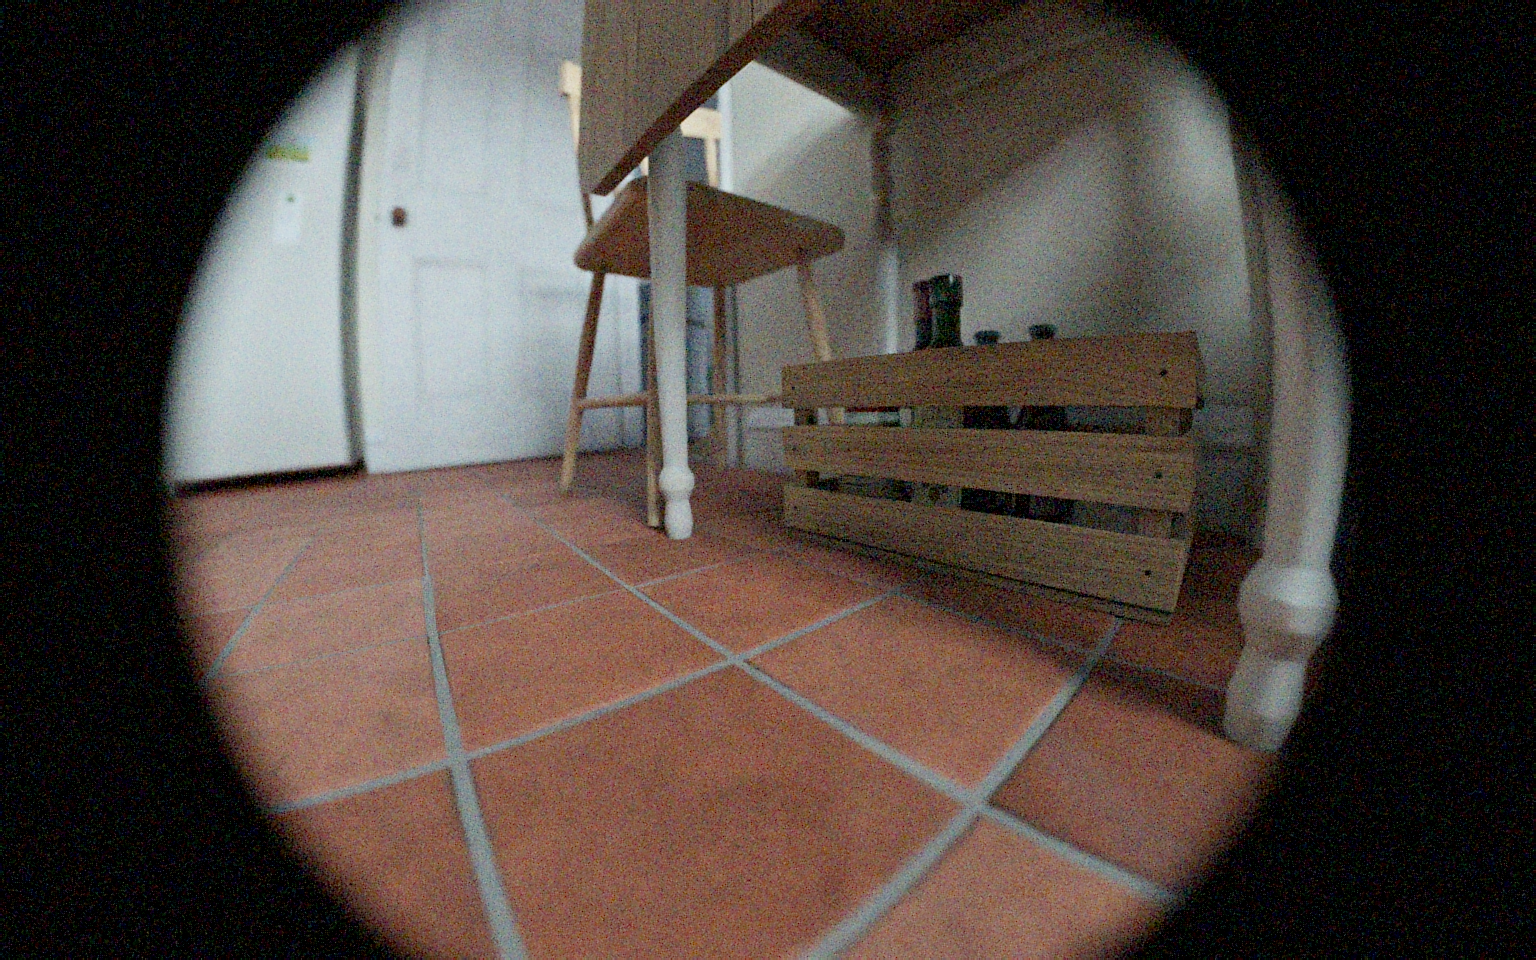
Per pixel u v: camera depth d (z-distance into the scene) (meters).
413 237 1.304
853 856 0.139
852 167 0.843
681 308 0.516
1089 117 0.517
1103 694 0.212
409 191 1.270
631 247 0.736
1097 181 0.530
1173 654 0.239
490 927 0.109
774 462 1.094
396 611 0.339
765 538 0.544
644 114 0.377
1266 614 0.147
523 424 1.618
